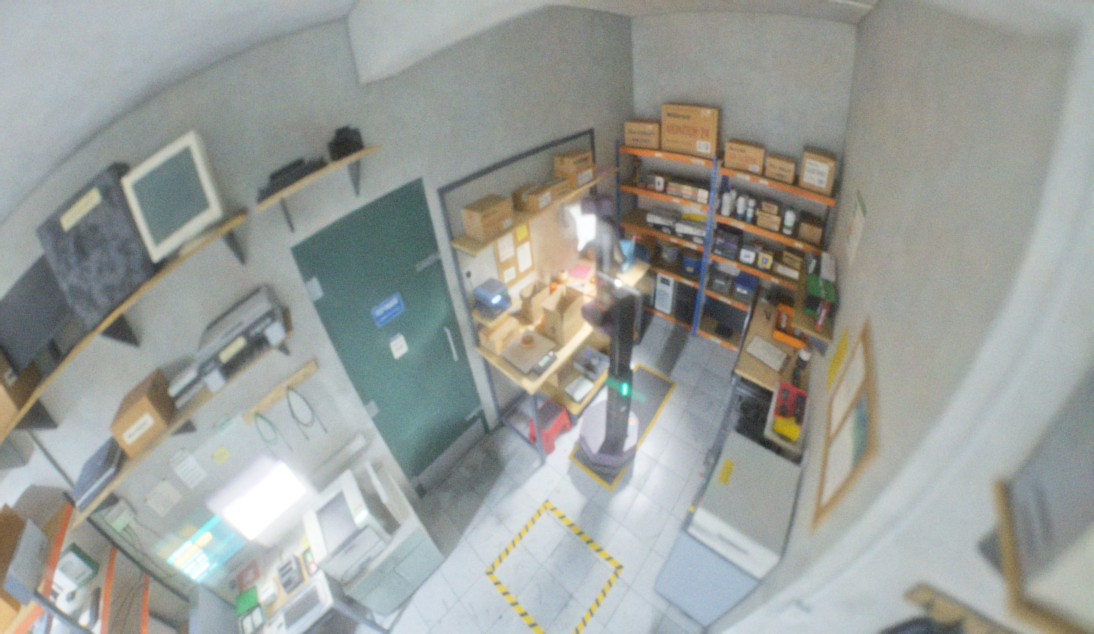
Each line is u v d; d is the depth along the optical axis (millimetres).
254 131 1060
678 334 3608
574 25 2326
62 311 416
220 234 895
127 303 626
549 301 2428
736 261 2810
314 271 1492
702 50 2502
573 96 2583
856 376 838
